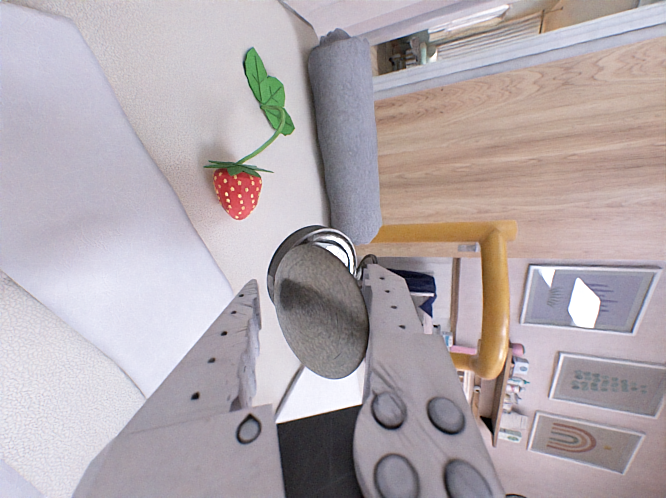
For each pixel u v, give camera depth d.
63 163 0.099
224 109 0.174
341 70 0.256
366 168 0.297
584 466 2.114
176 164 0.144
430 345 0.058
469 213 1.418
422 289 1.555
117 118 0.115
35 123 0.092
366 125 0.282
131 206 0.119
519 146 1.228
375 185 0.313
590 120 1.111
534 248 1.375
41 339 0.097
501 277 0.844
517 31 4.106
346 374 0.085
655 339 1.544
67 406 0.104
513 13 4.007
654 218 1.164
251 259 0.203
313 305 0.089
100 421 0.114
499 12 3.628
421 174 1.425
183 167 0.147
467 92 1.217
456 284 1.805
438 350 0.057
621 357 1.654
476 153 1.299
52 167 0.096
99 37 0.111
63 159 0.099
